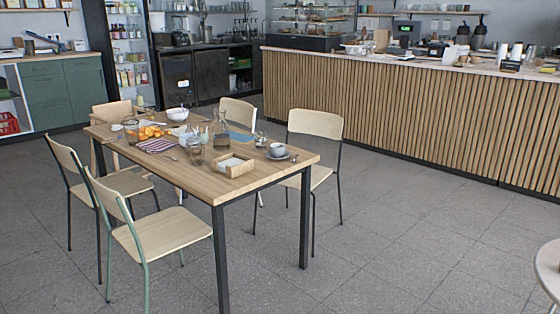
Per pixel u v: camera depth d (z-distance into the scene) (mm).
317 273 2276
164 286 2169
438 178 3516
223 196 1610
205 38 5863
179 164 1915
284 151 1981
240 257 2417
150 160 1962
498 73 3027
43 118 4447
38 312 1985
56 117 4543
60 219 2835
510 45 5100
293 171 1911
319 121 2581
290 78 4643
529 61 3335
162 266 2333
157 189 3294
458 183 3418
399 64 3582
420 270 2304
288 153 2014
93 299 2072
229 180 1744
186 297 2088
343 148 4234
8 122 4687
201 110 5713
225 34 6499
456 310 2004
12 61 4067
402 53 3963
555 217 2878
